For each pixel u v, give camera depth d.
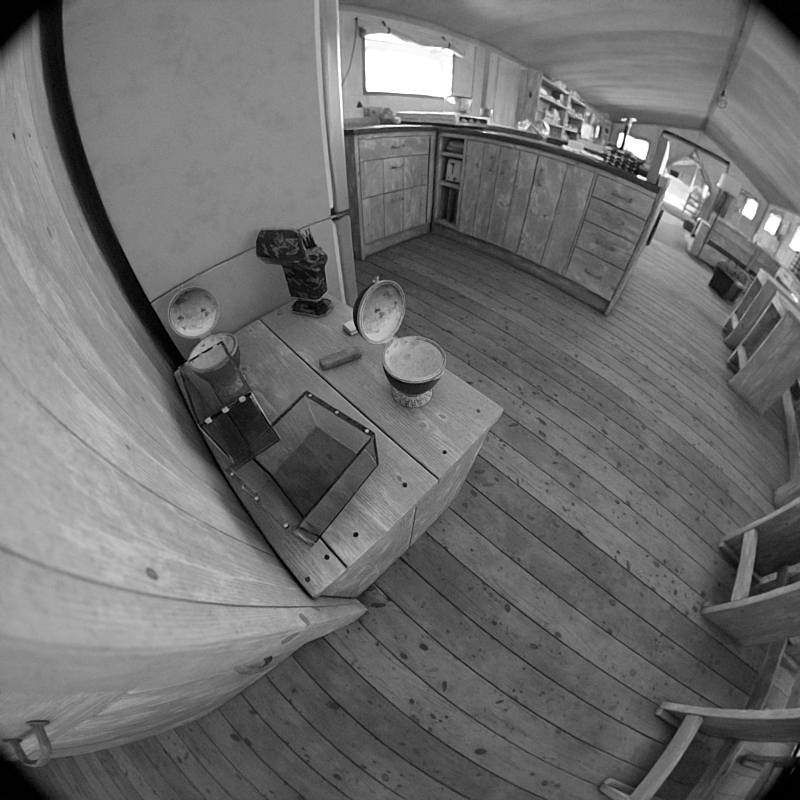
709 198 4.266
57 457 0.080
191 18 0.153
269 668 0.544
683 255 3.028
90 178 0.440
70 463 0.089
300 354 0.633
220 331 0.685
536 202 1.568
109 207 0.316
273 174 0.533
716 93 1.245
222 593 0.160
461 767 0.448
